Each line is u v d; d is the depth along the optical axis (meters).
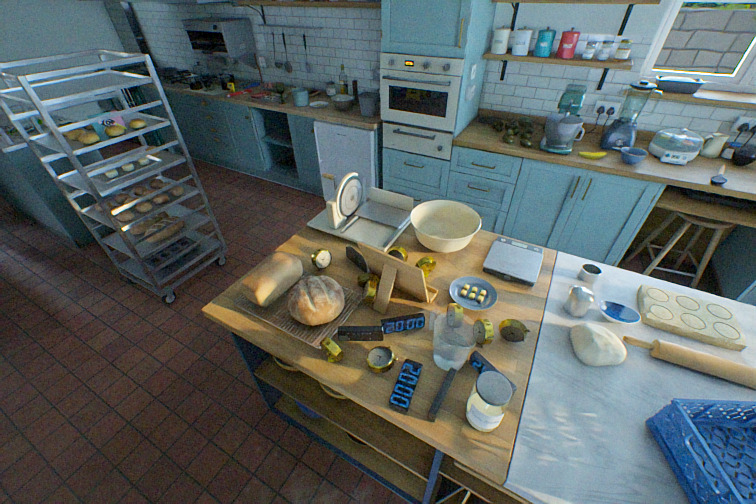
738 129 2.017
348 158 2.909
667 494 0.730
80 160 2.706
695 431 0.712
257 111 3.312
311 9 2.953
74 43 4.136
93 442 1.663
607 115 2.314
